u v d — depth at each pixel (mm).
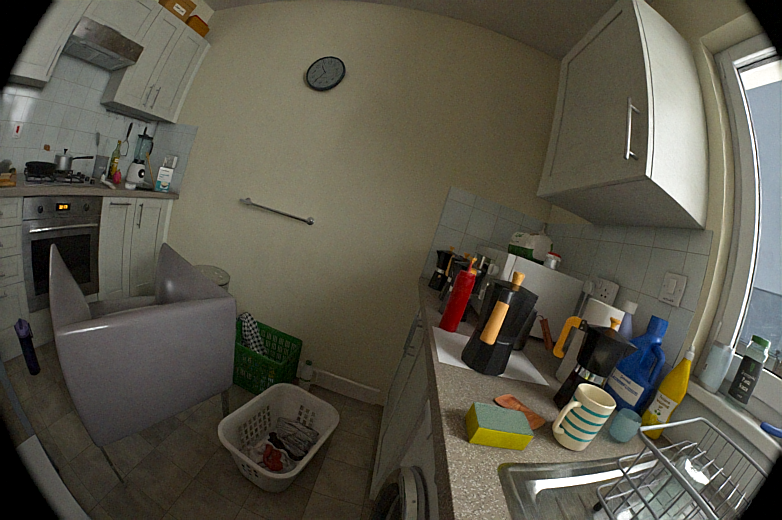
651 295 544
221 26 1309
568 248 1106
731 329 250
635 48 356
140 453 497
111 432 320
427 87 1343
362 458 1086
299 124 1400
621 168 459
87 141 782
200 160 1450
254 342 1492
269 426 1073
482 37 1276
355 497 832
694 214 369
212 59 1352
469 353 556
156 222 1363
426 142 1384
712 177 338
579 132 692
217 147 1435
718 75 233
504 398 429
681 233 461
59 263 367
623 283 687
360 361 1548
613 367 382
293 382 1502
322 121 1393
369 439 1240
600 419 282
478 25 1259
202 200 1481
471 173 1392
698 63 281
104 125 887
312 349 1555
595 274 858
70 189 552
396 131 1384
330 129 1397
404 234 1448
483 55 1295
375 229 1452
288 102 1385
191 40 1107
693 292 383
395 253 1462
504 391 471
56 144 497
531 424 357
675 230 487
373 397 1558
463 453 279
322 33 1316
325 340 1542
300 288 1512
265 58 1348
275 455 799
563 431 317
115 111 917
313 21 1303
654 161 366
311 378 1469
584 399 309
